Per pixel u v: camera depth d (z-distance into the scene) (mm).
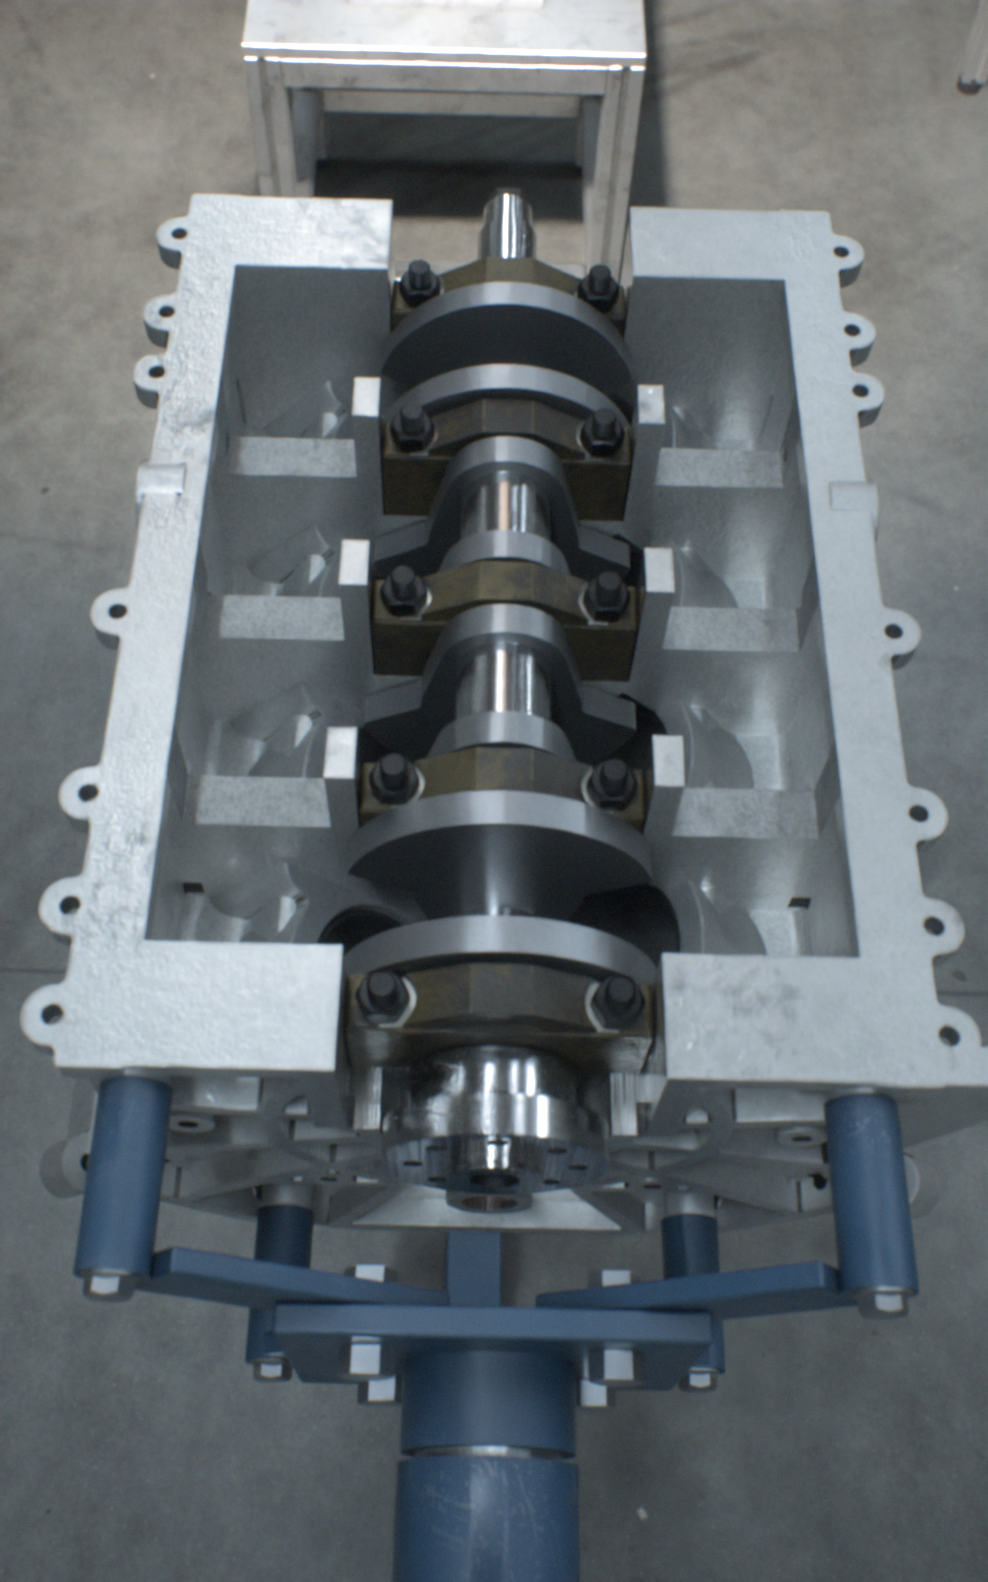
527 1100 605
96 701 1832
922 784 1796
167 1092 591
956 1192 1564
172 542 699
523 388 756
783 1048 586
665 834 680
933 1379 1475
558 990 614
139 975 596
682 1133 664
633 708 768
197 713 760
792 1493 1424
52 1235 1527
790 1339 1491
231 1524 1404
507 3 1737
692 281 791
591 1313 596
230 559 839
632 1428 1449
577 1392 675
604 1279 621
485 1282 1370
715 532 811
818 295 783
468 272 809
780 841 684
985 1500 1424
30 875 1719
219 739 789
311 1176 712
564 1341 594
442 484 773
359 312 813
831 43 2460
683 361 840
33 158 2294
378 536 819
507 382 758
